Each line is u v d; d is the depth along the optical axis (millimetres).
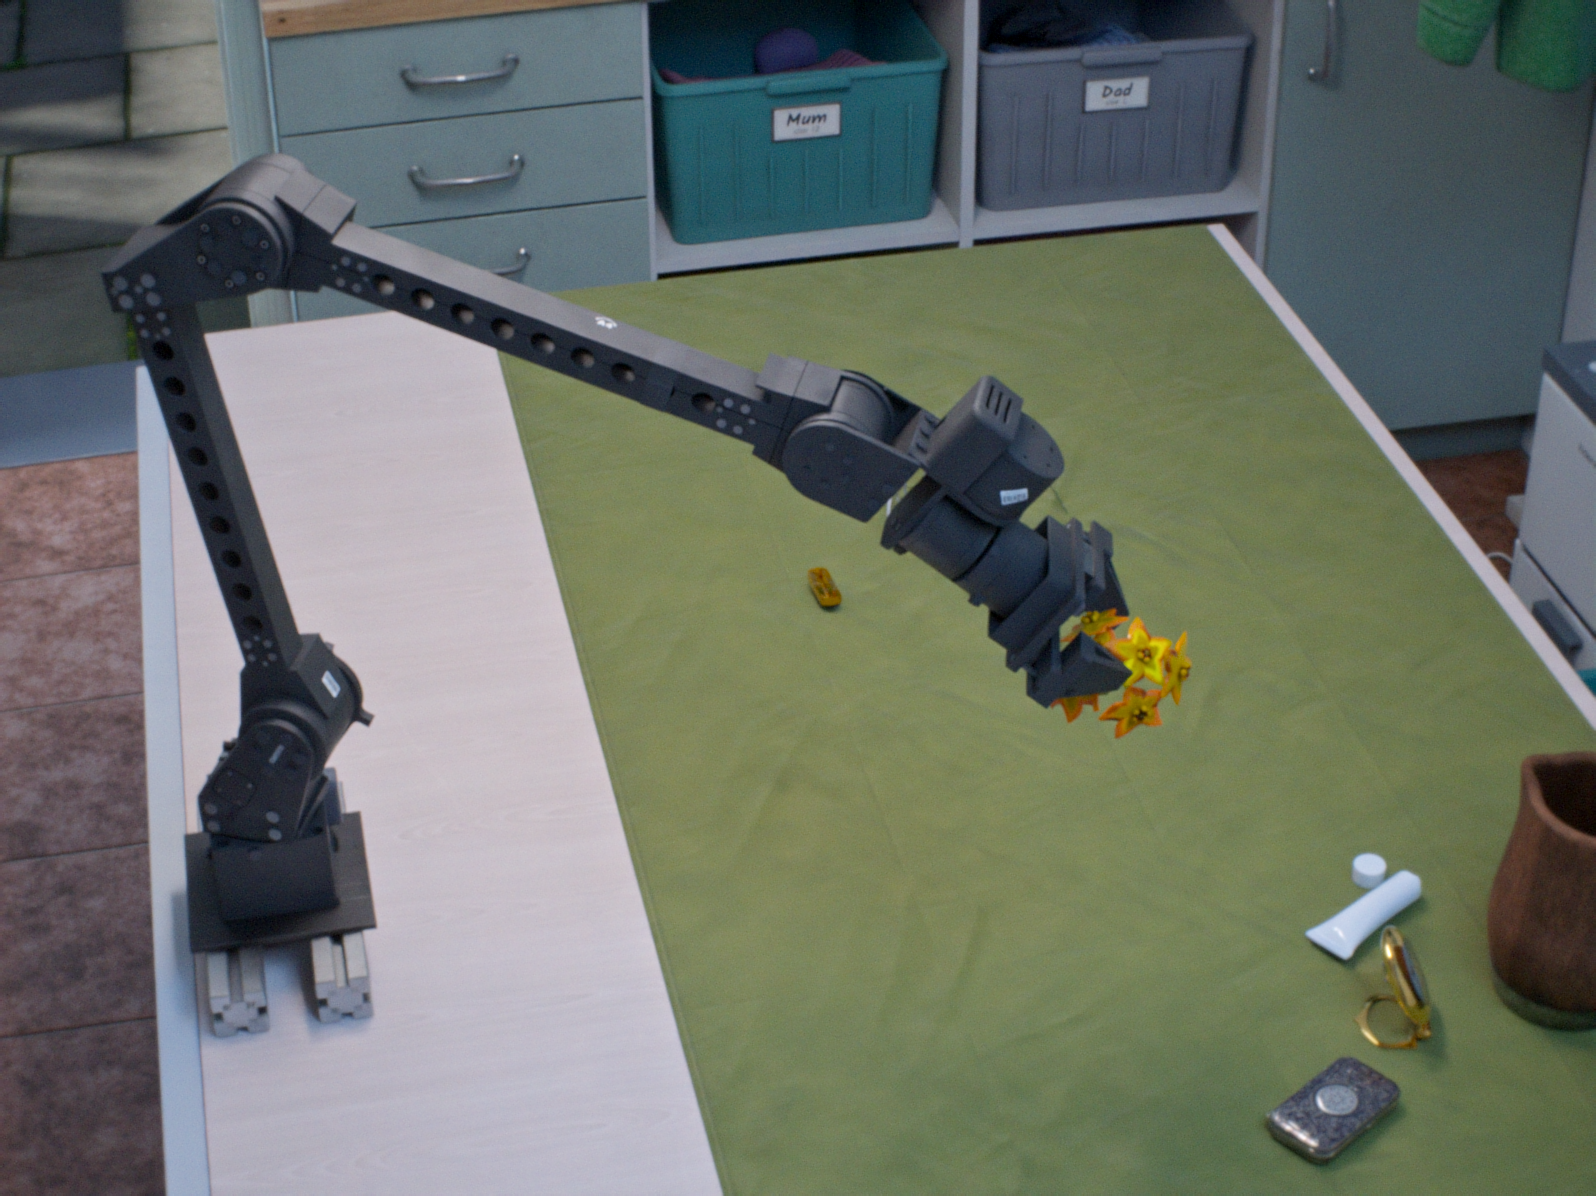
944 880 2081
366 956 1956
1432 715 2248
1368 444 2620
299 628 2378
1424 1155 1824
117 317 4460
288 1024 1952
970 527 1701
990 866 2094
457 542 2491
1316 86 3549
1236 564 2444
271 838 1944
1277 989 1970
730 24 3843
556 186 3397
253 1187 1815
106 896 3212
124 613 3719
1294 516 2511
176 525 2523
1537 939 1880
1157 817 2141
